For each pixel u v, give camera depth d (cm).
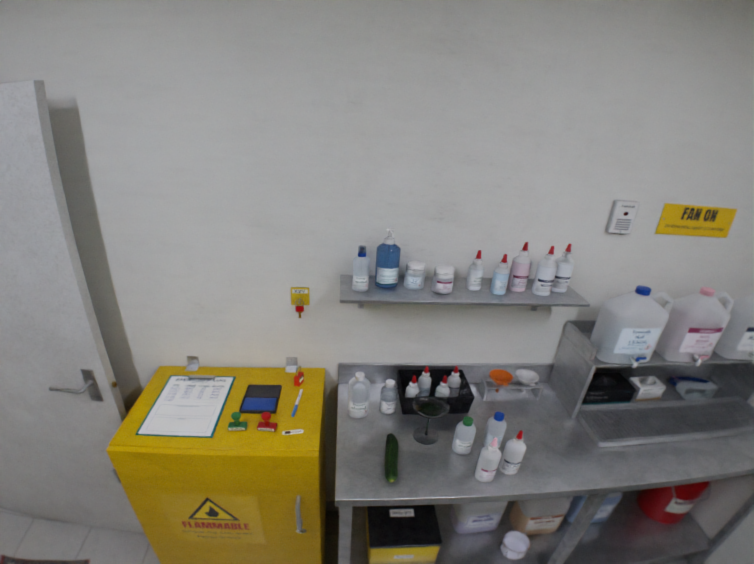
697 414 146.8
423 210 130.2
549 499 158.2
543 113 118.3
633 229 137.2
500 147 122.4
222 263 134.6
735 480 154.0
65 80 105.8
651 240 139.5
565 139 122.1
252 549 137.9
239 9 101.5
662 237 139.2
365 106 115.1
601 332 135.2
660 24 107.2
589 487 116.3
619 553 156.4
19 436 147.7
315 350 152.7
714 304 128.9
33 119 94.4
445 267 126.3
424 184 126.3
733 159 127.0
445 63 110.8
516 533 160.7
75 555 160.6
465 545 161.5
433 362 158.4
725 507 156.2
